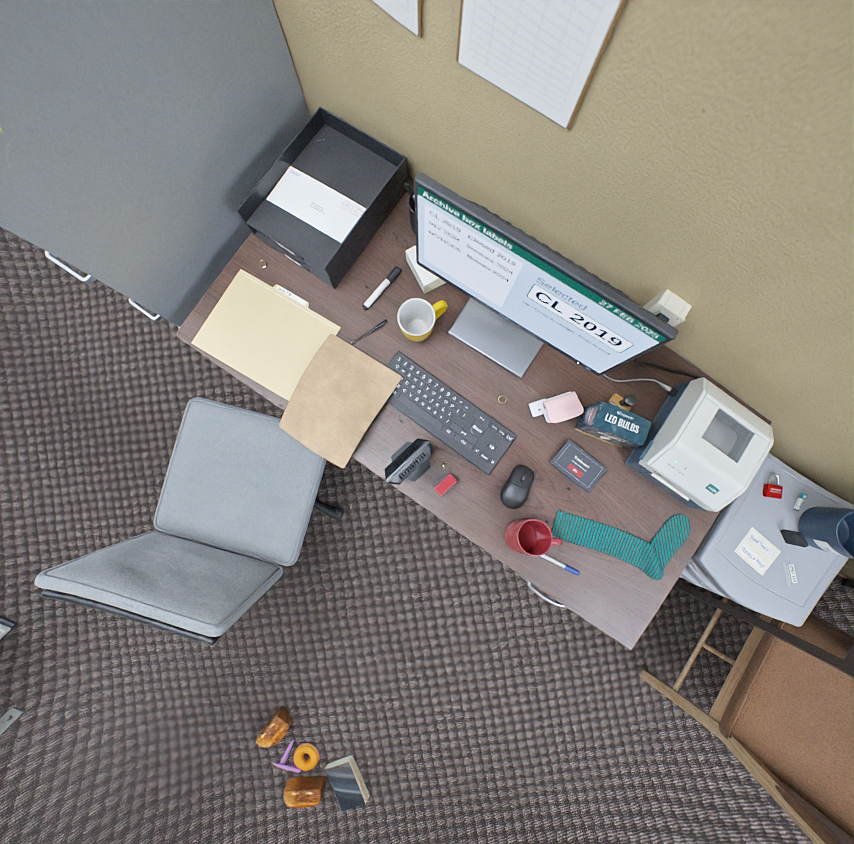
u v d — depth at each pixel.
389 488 1.842
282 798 1.742
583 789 1.748
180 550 1.234
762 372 0.984
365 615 1.802
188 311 1.258
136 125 0.806
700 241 0.777
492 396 1.127
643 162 0.707
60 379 1.875
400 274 1.151
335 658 1.788
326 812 1.739
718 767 1.759
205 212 1.080
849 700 1.320
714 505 0.986
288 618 1.800
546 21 0.604
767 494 1.172
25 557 1.815
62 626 1.793
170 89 0.822
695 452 0.949
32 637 1.791
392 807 1.740
